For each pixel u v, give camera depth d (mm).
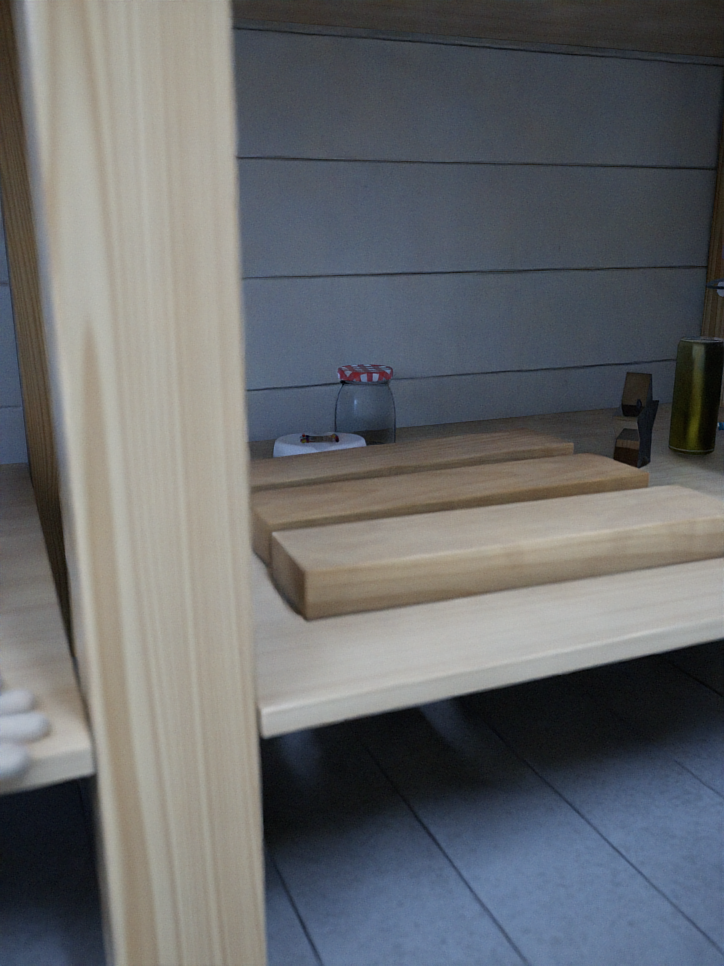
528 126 1203
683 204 1328
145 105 410
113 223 418
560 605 654
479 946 631
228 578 485
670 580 699
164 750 497
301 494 792
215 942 542
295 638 603
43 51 389
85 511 447
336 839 741
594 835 745
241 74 1050
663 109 1275
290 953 625
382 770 837
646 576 707
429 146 1158
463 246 1212
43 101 394
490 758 852
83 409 434
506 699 958
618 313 1334
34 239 923
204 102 419
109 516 452
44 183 404
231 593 488
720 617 635
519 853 724
